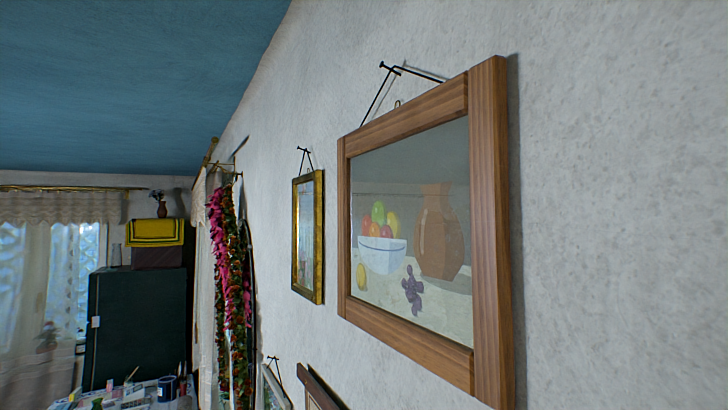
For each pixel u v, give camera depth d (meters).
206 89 1.367
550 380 0.287
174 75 1.231
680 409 0.215
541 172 0.296
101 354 3.109
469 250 0.354
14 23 0.944
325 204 0.737
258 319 1.327
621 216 0.242
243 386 1.226
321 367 0.742
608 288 0.249
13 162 3.006
